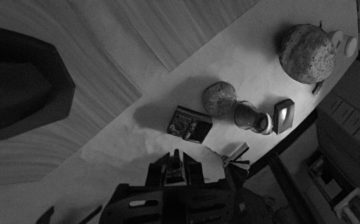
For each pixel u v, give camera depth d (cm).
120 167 31.0
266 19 29.2
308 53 21.8
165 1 21.6
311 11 32.1
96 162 28.5
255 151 43.4
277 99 37.8
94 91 22.2
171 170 32.6
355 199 181.5
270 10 28.8
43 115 19.8
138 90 24.8
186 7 22.8
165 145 32.2
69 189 28.7
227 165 37.7
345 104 147.9
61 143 23.1
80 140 24.1
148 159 32.4
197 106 31.0
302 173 293.8
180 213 10.3
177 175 32.9
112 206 9.6
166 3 21.7
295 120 44.4
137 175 33.5
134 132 28.8
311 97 43.2
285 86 37.1
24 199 26.2
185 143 33.7
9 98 15.2
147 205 10.6
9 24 15.9
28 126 19.8
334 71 43.3
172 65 25.1
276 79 35.2
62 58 18.8
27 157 22.2
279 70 34.6
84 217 33.1
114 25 21.5
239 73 31.3
